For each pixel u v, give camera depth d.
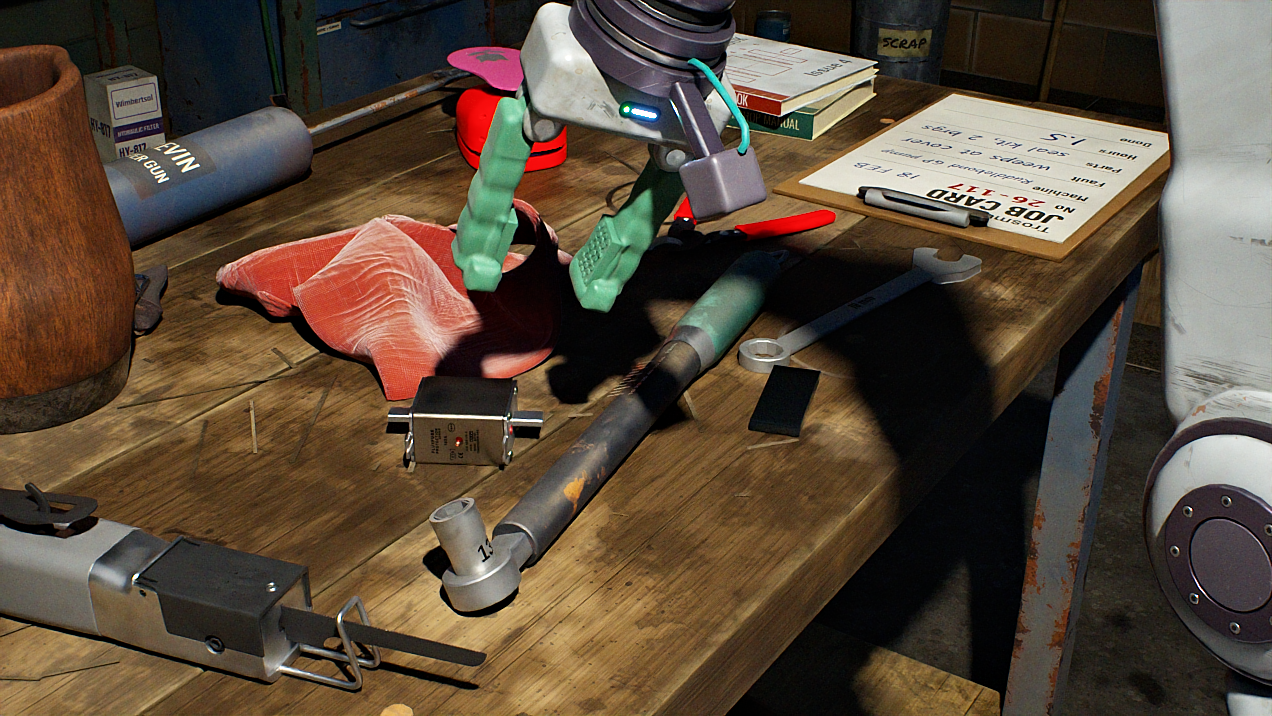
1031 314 0.947
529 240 0.974
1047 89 4.162
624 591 0.669
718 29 0.619
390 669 0.617
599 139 1.247
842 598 2.130
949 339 0.911
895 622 2.081
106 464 0.761
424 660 0.623
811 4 4.844
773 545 0.705
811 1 4.840
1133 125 1.310
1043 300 0.967
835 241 1.052
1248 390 0.406
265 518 0.718
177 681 0.608
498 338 0.895
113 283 0.786
